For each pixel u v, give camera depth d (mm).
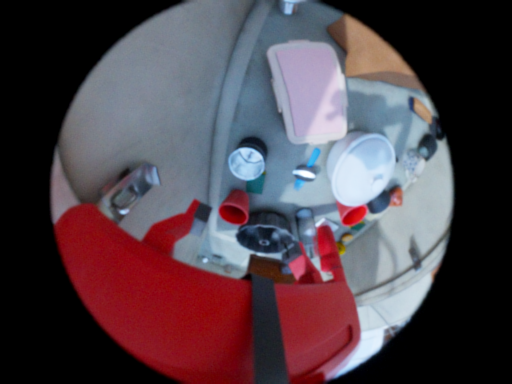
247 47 158
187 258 401
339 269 315
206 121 249
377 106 168
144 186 110
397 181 279
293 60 134
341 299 51
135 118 77
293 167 355
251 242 583
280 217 463
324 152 305
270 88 226
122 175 86
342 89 147
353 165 200
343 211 328
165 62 65
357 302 308
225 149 352
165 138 144
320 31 84
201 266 1086
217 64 158
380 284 255
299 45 109
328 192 388
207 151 330
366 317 340
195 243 477
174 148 176
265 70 197
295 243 96
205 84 168
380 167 174
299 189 402
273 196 439
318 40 108
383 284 239
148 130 105
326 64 121
